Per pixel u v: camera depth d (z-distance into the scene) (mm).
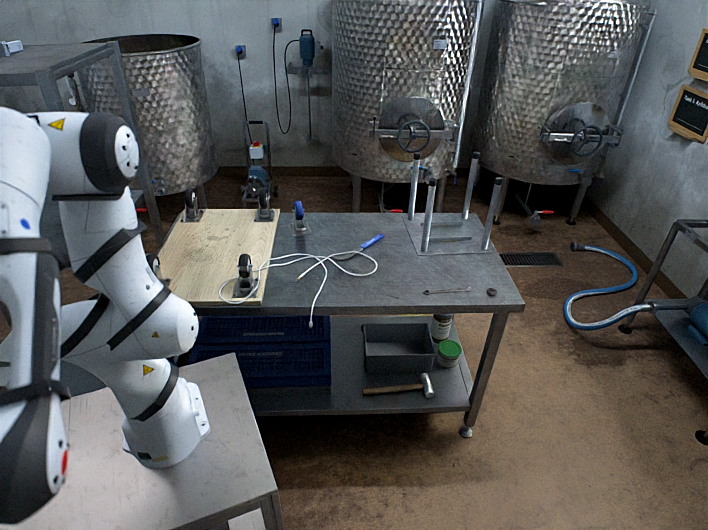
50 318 412
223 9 3293
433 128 2774
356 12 2578
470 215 1934
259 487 876
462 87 2833
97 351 715
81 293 2652
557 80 2748
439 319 2007
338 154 3242
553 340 2439
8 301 400
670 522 1619
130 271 695
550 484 1753
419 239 1749
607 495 1713
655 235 2907
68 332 704
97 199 620
